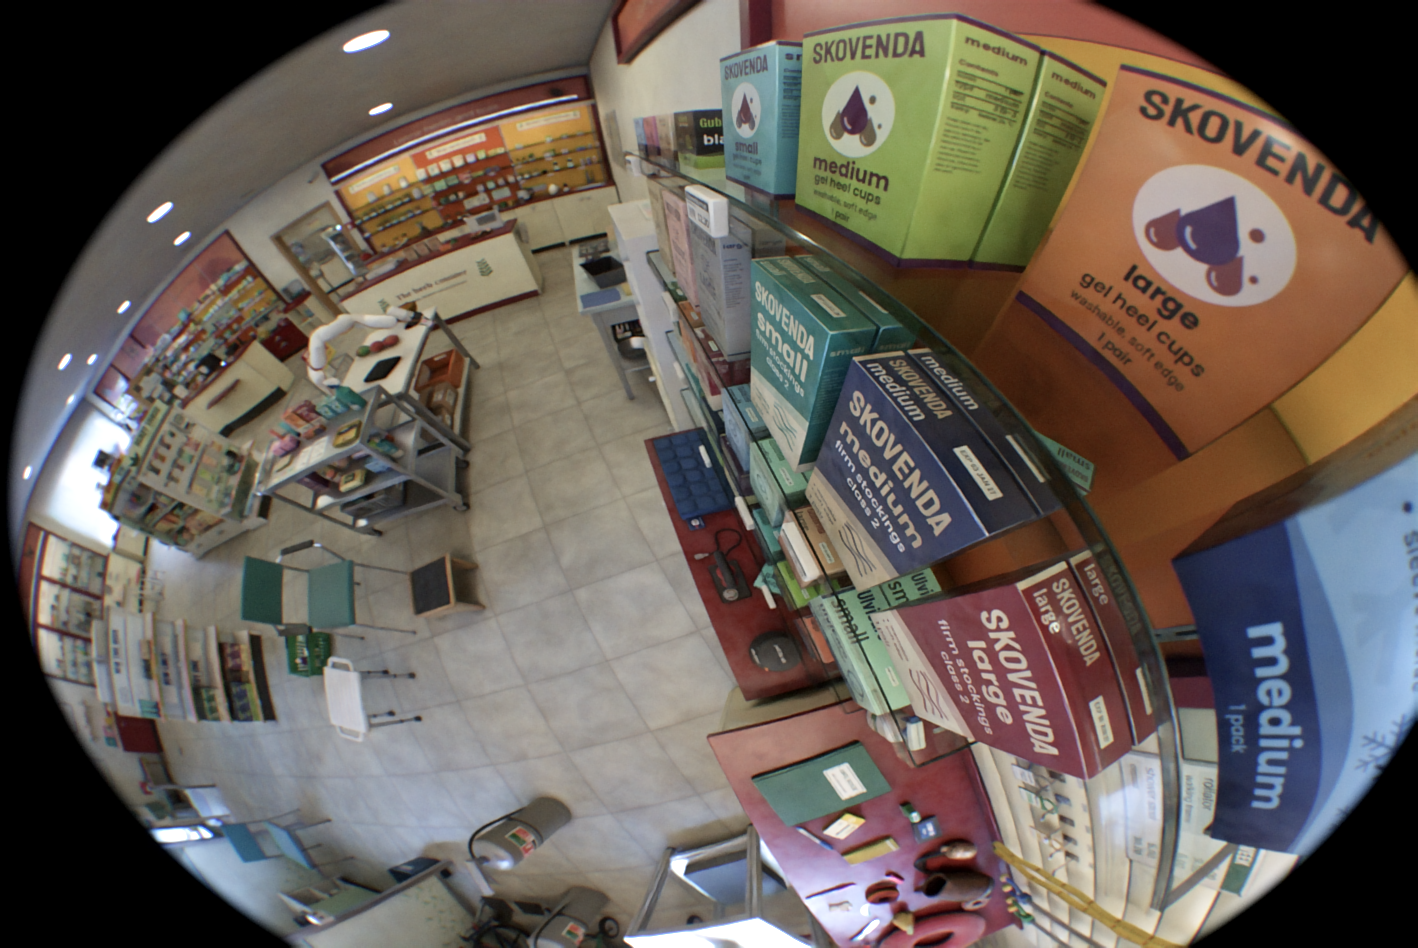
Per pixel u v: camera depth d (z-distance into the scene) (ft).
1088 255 0.240
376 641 5.261
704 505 4.152
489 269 8.465
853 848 1.932
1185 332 0.191
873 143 0.262
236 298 6.274
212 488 4.936
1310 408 0.234
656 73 1.829
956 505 0.512
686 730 4.817
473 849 2.153
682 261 1.529
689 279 1.555
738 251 1.002
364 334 10.476
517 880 2.926
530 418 7.588
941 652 0.684
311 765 3.485
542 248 12.080
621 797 4.195
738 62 0.260
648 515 6.485
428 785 3.903
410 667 5.081
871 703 1.367
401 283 7.473
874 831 2.019
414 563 6.057
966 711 0.620
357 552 6.139
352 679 3.663
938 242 0.355
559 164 8.842
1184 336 0.194
